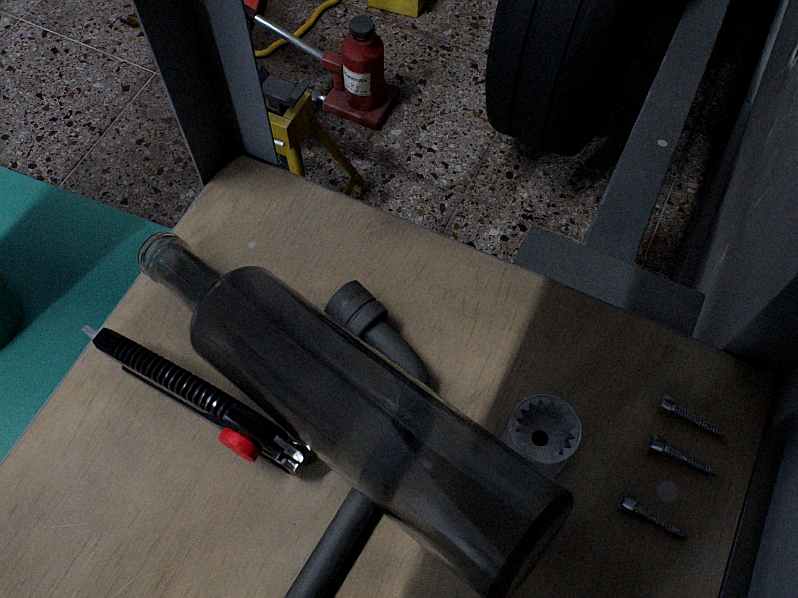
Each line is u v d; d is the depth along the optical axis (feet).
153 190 3.985
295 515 1.297
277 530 1.286
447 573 1.255
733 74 4.379
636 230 2.318
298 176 1.634
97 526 1.287
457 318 1.471
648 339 1.453
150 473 1.329
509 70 3.095
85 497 1.310
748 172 3.130
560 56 2.940
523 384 1.409
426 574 1.254
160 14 1.255
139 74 4.358
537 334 1.456
